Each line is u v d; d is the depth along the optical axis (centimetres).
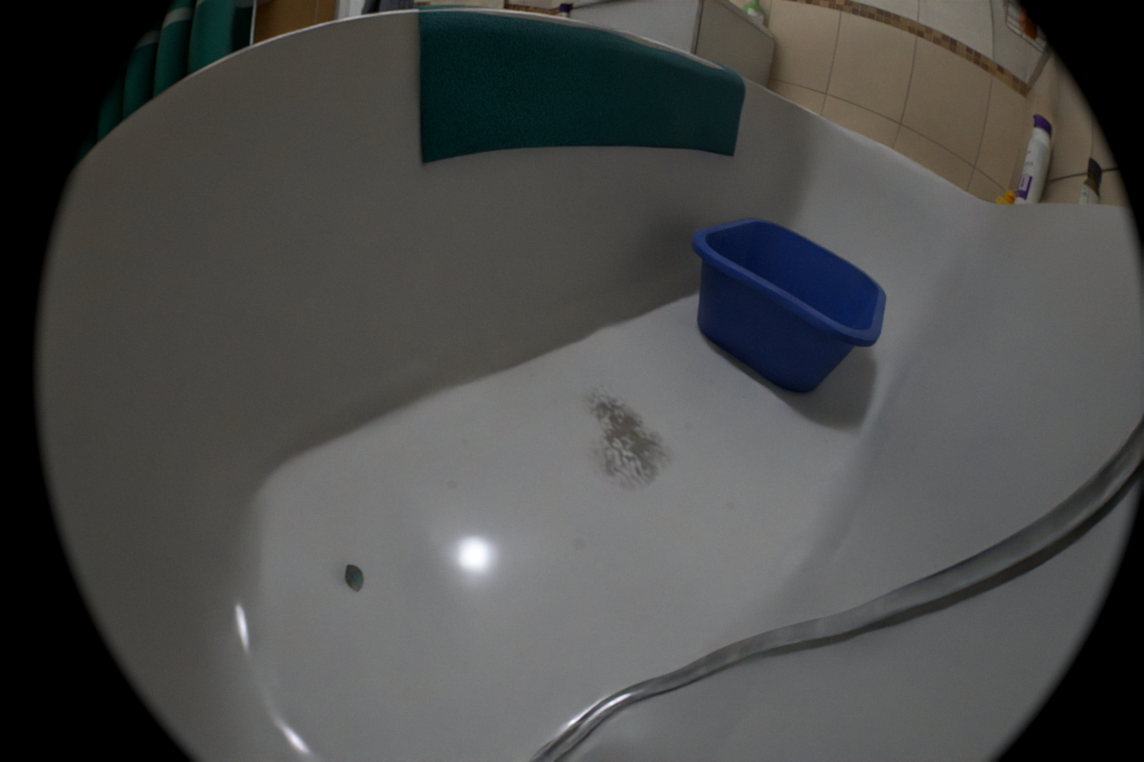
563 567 28.4
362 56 19.3
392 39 20.0
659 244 63.2
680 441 40.3
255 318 25.9
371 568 24.7
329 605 20.6
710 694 16.6
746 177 68.7
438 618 23.0
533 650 22.4
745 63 70.2
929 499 16.2
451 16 21.4
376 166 28.3
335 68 18.3
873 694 6.8
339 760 9.0
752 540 31.0
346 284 32.9
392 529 28.1
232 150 15.5
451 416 39.0
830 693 9.2
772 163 70.4
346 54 18.0
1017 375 11.7
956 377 24.3
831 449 40.2
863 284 54.0
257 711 7.9
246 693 8.7
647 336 54.1
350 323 35.2
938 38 26.1
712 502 34.6
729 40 61.8
